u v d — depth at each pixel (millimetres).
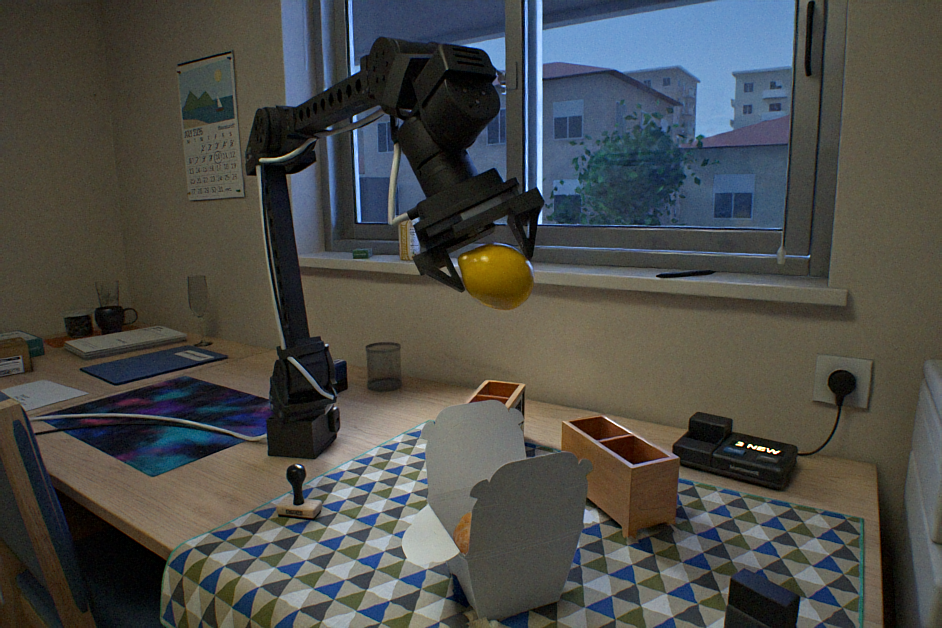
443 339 1404
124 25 1964
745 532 747
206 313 1949
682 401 1108
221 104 1716
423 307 1422
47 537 787
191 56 1775
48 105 1929
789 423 1007
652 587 645
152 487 894
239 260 1799
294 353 944
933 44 808
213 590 665
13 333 1772
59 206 1993
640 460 807
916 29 817
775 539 728
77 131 2016
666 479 741
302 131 848
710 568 675
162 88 1889
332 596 638
